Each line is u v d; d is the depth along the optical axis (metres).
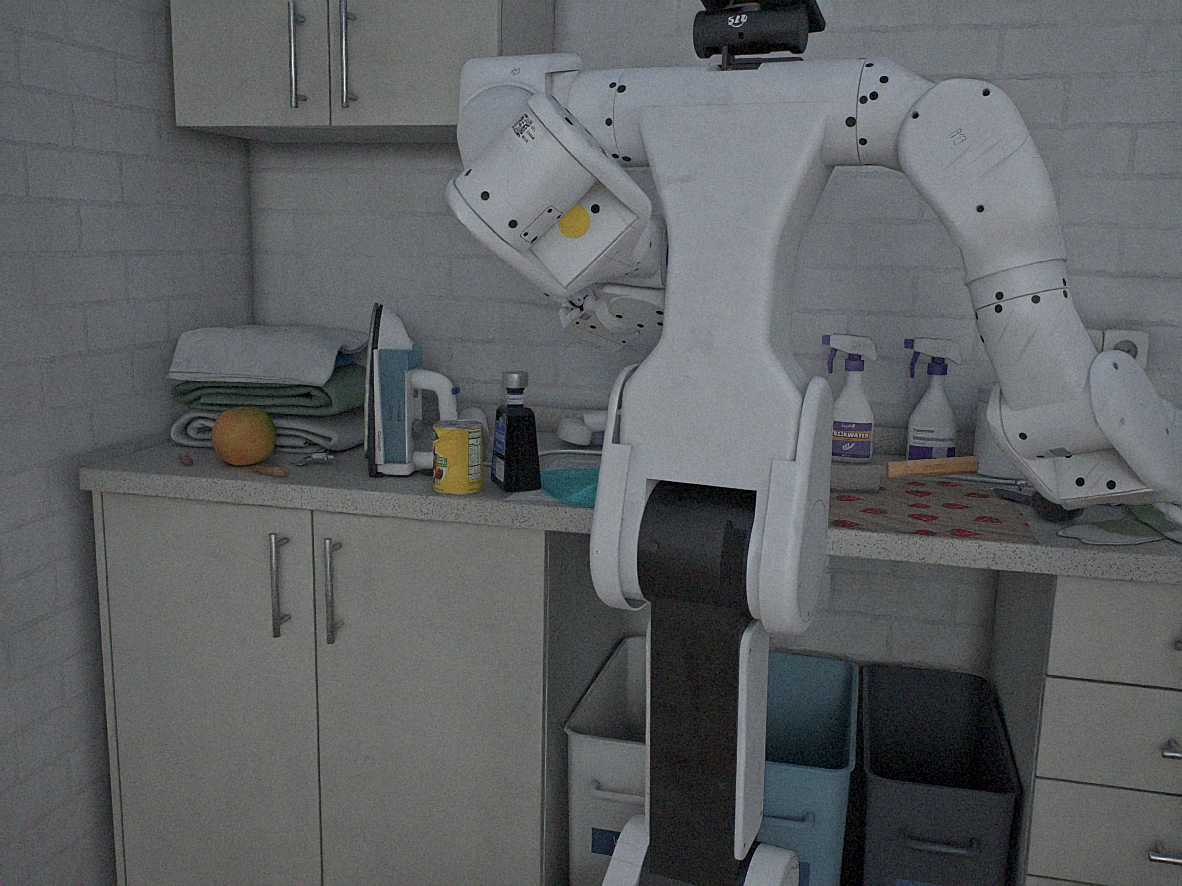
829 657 2.098
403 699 1.754
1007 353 1.030
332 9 1.843
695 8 2.008
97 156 1.836
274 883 1.879
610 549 1.134
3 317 1.659
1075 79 1.876
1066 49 1.872
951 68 1.921
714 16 1.128
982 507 1.645
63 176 1.762
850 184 1.995
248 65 1.898
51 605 1.800
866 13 1.939
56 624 1.814
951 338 1.999
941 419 1.908
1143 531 1.510
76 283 1.807
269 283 2.315
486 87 1.062
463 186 0.935
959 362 1.898
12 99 1.649
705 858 1.206
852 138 1.059
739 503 1.119
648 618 2.237
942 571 2.076
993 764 1.813
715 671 1.148
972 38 1.904
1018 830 1.633
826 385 1.113
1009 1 1.880
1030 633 1.645
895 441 2.037
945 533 1.493
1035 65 1.887
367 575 1.731
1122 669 1.475
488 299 2.202
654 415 1.137
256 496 1.721
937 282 1.988
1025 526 1.539
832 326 2.047
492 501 1.626
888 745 2.081
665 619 1.158
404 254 2.229
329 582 1.701
